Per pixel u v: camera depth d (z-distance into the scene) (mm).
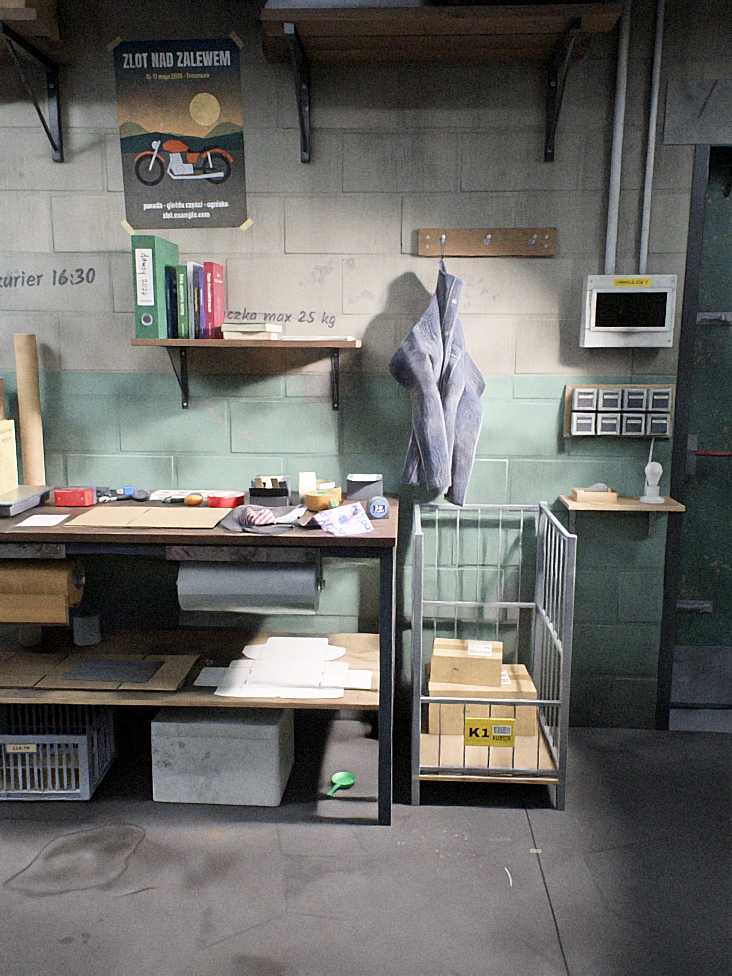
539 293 2974
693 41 2822
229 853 2435
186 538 2434
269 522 2534
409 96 2886
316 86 2894
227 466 3125
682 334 2972
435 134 2902
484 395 3041
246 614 3219
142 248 2720
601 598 3146
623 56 2806
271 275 3004
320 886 2292
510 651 3195
